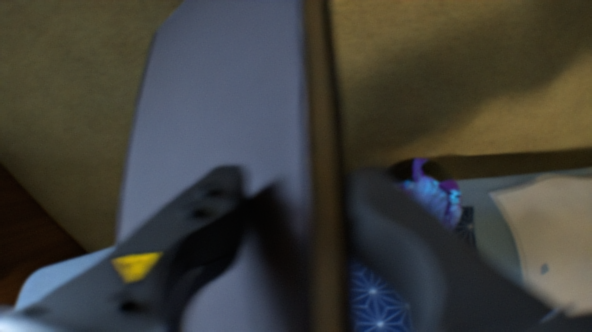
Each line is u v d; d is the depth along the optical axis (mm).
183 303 84
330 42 138
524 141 526
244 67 140
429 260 75
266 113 121
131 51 354
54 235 617
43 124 420
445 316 61
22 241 510
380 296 381
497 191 469
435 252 76
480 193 468
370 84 420
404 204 92
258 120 123
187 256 82
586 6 323
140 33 338
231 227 93
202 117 153
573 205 446
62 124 425
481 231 430
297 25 124
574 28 347
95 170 511
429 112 463
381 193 96
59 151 468
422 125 483
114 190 557
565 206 445
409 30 360
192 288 88
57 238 627
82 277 65
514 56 387
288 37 125
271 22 137
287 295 93
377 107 451
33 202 556
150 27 334
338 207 114
